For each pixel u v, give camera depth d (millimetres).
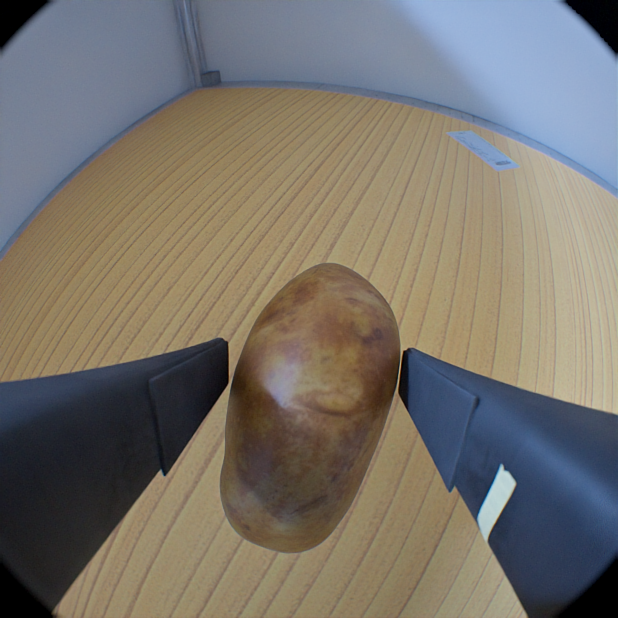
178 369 60
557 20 191
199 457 186
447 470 52
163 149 423
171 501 167
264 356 84
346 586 134
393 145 384
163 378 53
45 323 251
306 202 317
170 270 276
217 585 134
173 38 485
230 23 475
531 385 197
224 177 355
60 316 255
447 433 55
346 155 369
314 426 70
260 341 90
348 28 426
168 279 270
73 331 244
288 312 92
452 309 239
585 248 275
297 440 69
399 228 291
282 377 77
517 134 448
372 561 143
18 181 333
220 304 252
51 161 387
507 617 91
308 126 423
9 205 333
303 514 67
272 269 269
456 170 351
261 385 79
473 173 349
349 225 295
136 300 259
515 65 336
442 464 55
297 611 124
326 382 74
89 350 233
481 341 222
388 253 274
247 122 447
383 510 162
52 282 283
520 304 237
